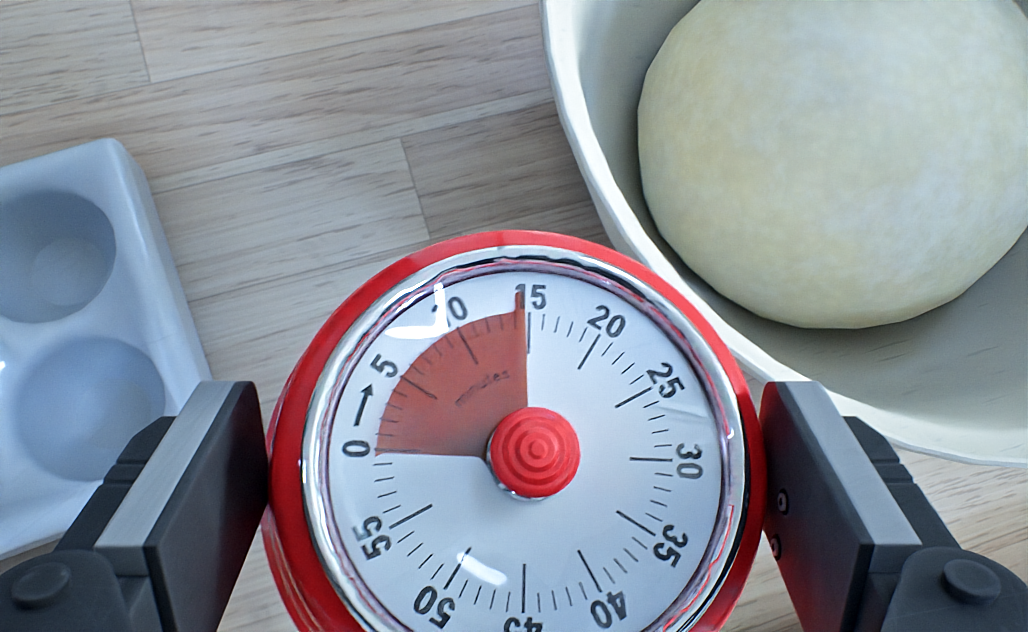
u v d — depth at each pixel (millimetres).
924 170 250
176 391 264
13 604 80
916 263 260
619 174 305
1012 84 258
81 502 254
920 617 80
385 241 312
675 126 273
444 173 321
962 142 251
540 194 324
